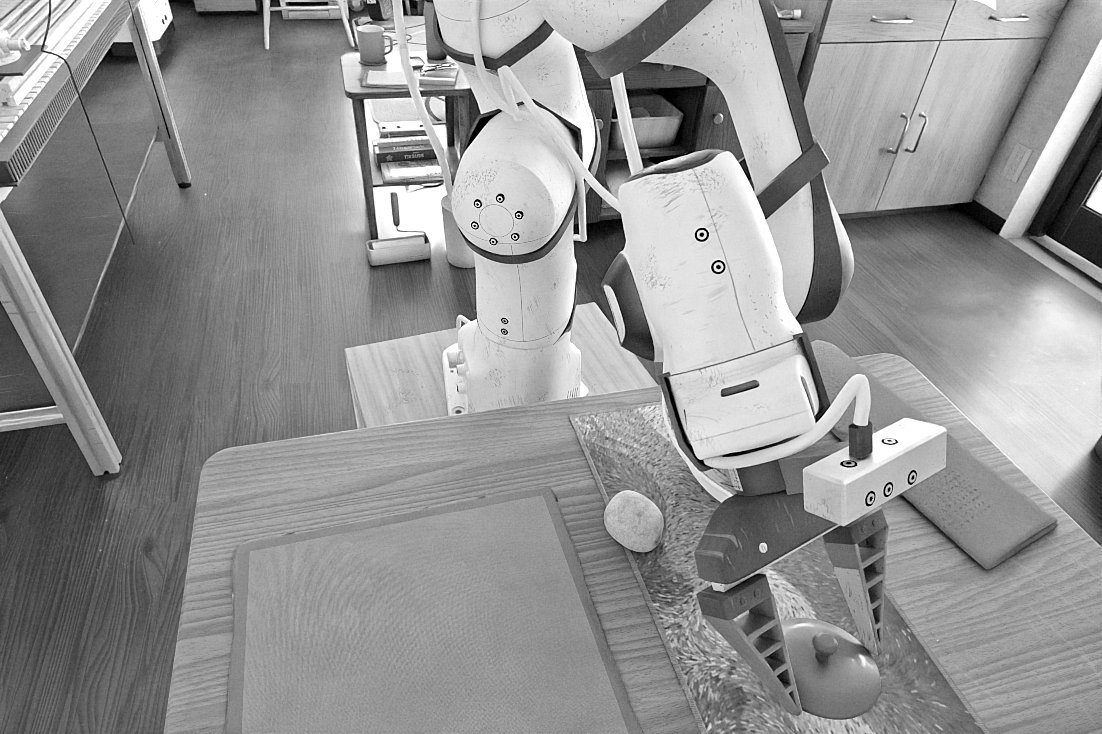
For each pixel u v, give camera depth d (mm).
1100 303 2251
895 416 703
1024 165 2449
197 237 2288
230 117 3091
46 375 1302
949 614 544
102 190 2011
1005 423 1781
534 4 563
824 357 770
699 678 493
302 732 452
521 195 578
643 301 443
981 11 2153
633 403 714
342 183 2644
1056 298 2262
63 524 1405
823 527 434
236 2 4297
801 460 401
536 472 635
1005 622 541
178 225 2342
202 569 541
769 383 379
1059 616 547
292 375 1787
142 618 1259
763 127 465
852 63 2150
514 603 531
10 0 1809
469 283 2158
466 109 2113
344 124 3094
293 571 542
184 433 1613
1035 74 2374
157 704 1145
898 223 2618
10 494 1455
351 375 934
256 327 1934
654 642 513
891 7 2067
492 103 671
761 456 372
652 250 417
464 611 524
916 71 2227
